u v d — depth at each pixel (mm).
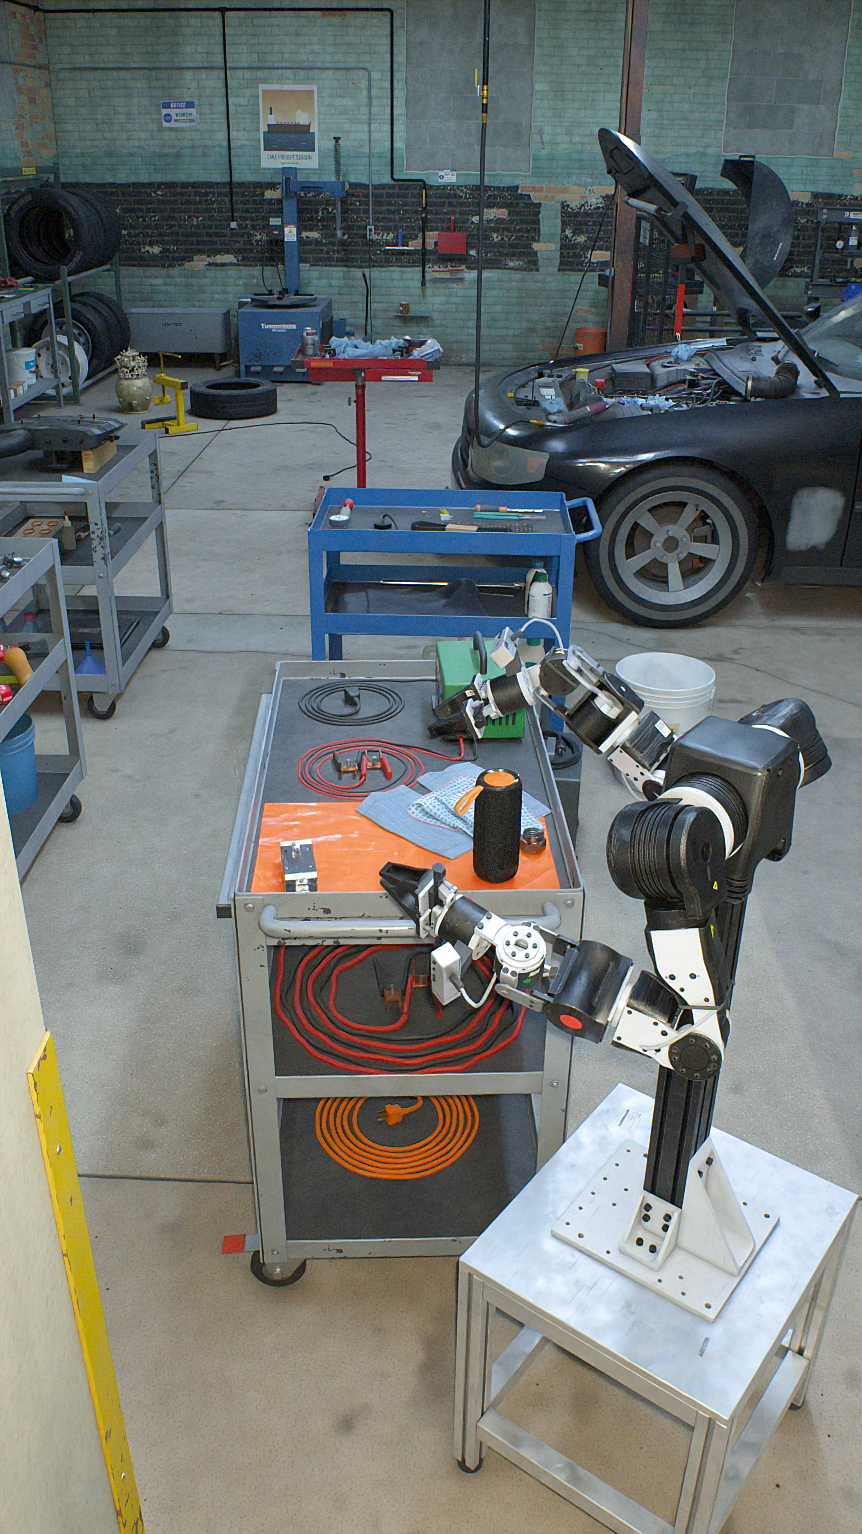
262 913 1700
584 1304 1584
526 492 3788
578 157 10314
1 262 8881
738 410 4747
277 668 2446
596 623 5181
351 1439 1898
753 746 1338
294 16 9886
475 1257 1652
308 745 2223
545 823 1979
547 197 10469
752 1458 1731
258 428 8609
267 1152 1936
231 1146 2466
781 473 4761
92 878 3355
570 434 4821
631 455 4759
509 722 2219
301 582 5613
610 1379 1999
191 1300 2129
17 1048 901
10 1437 889
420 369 6067
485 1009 2074
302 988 2120
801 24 9796
